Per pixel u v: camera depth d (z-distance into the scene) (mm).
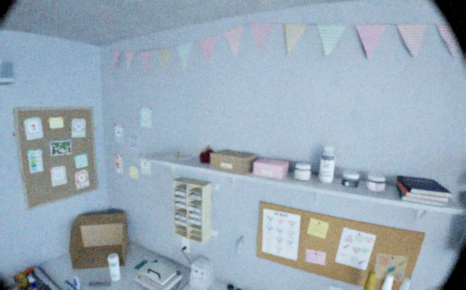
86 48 1658
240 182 1312
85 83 1696
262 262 1318
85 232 1760
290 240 1199
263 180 1003
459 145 785
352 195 833
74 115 1643
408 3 795
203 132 1387
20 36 1232
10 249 1295
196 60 1336
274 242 1247
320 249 1127
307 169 1026
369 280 894
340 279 1094
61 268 1491
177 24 1309
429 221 877
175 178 1556
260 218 1269
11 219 1309
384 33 868
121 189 1876
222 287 1440
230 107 1273
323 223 1102
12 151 1298
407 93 863
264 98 1170
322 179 961
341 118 1009
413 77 842
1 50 1143
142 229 1819
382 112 922
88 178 1801
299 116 1099
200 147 1415
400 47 847
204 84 1333
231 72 1239
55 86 1498
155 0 992
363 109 958
